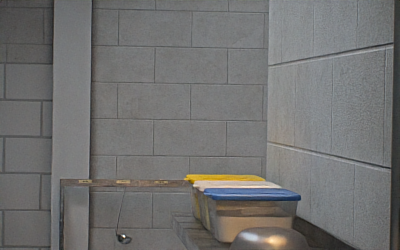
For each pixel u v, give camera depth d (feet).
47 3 21.252
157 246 21.536
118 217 21.457
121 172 21.445
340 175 7.442
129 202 21.470
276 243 7.089
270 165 10.185
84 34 20.675
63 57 20.649
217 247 7.800
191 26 21.511
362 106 6.887
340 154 7.451
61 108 20.664
